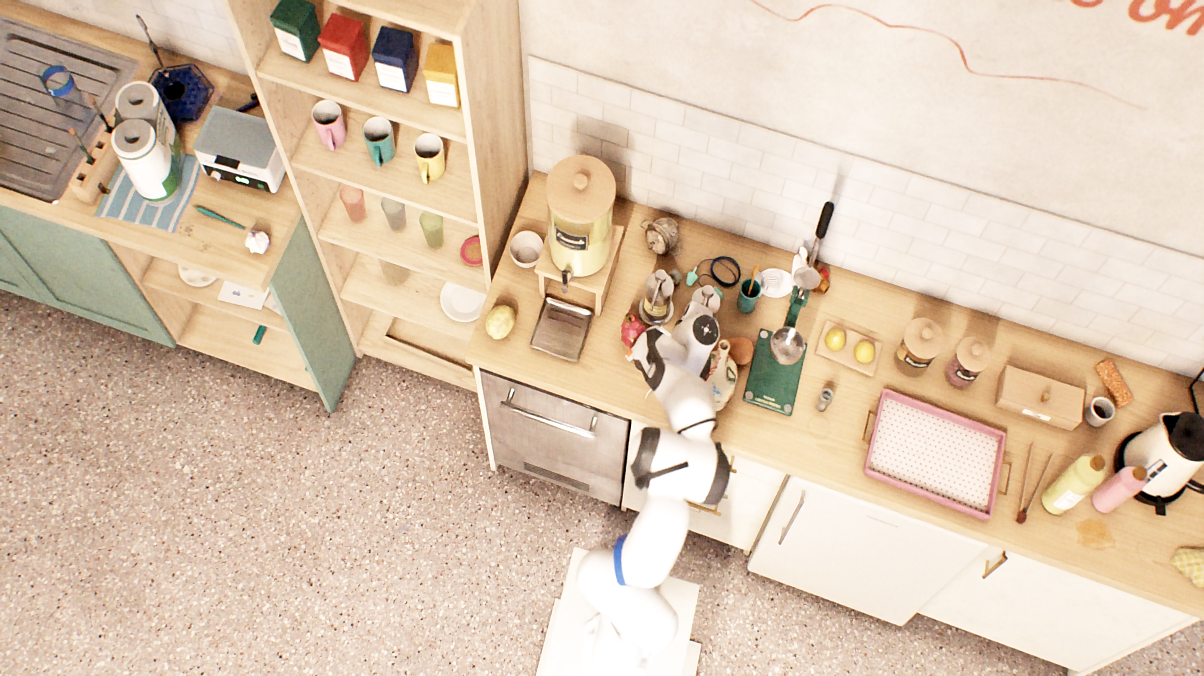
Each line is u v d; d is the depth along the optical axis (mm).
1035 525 2749
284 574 3559
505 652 3476
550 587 3566
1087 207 2540
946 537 2816
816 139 2650
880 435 2829
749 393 2853
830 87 2489
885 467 2793
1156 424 2698
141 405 3789
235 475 3694
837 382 2896
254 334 3783
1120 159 2386
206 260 2990
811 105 2558
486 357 2894
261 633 3480
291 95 2812
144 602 3512
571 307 2956
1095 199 2510
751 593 3578
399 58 2481
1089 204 2530
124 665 3431
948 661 3510
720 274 3022
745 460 2945
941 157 2559
